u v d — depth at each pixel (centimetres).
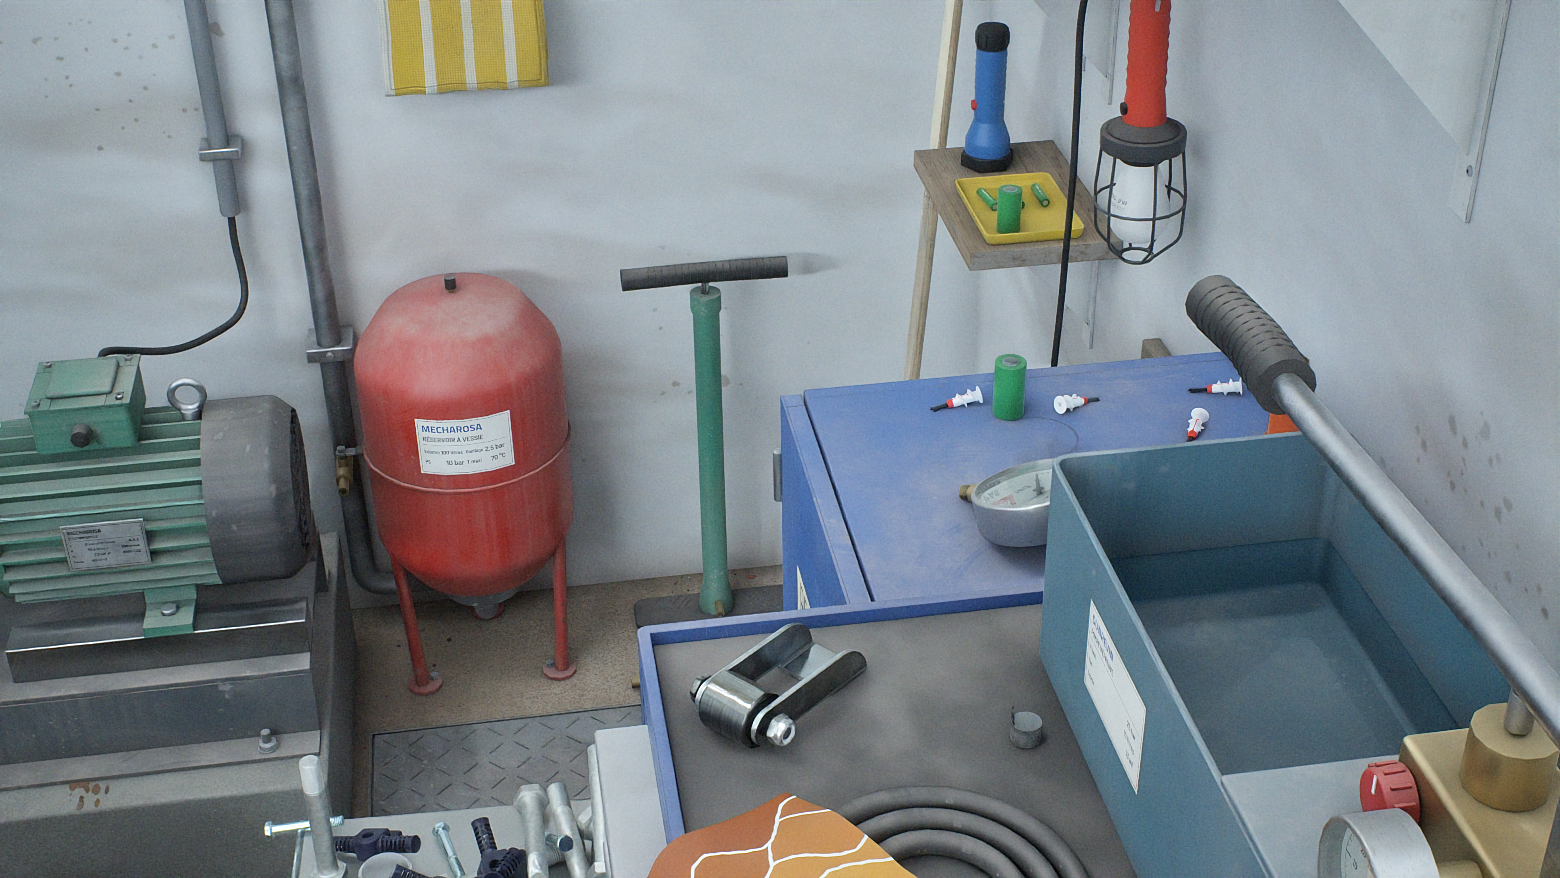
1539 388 131.3
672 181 267.7
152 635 232.0
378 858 170.1
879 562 147.7
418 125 257.9
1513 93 131.0
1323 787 94.3
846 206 273.8
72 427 224.0
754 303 279.4
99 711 233.1
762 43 259.7
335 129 256.4
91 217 257.2
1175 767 101.8
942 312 285.0
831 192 272.4
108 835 231.4
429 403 248.2
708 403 272.9
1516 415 134.6
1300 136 166.0
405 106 256.3
